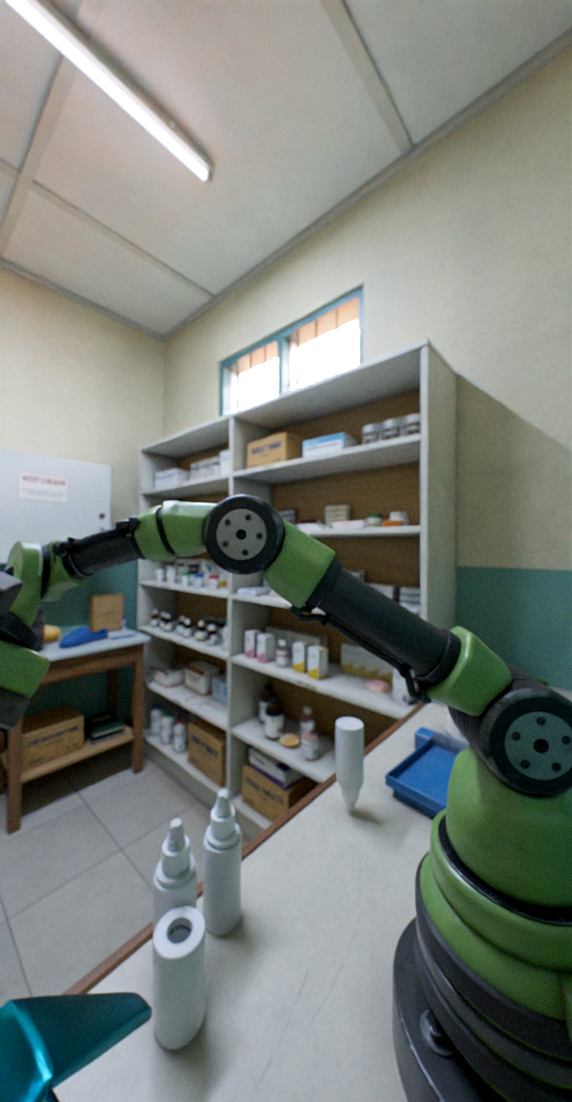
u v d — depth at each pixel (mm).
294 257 1805
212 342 2256
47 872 1443
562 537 1071
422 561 1075
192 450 2282
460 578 1260
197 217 1682
